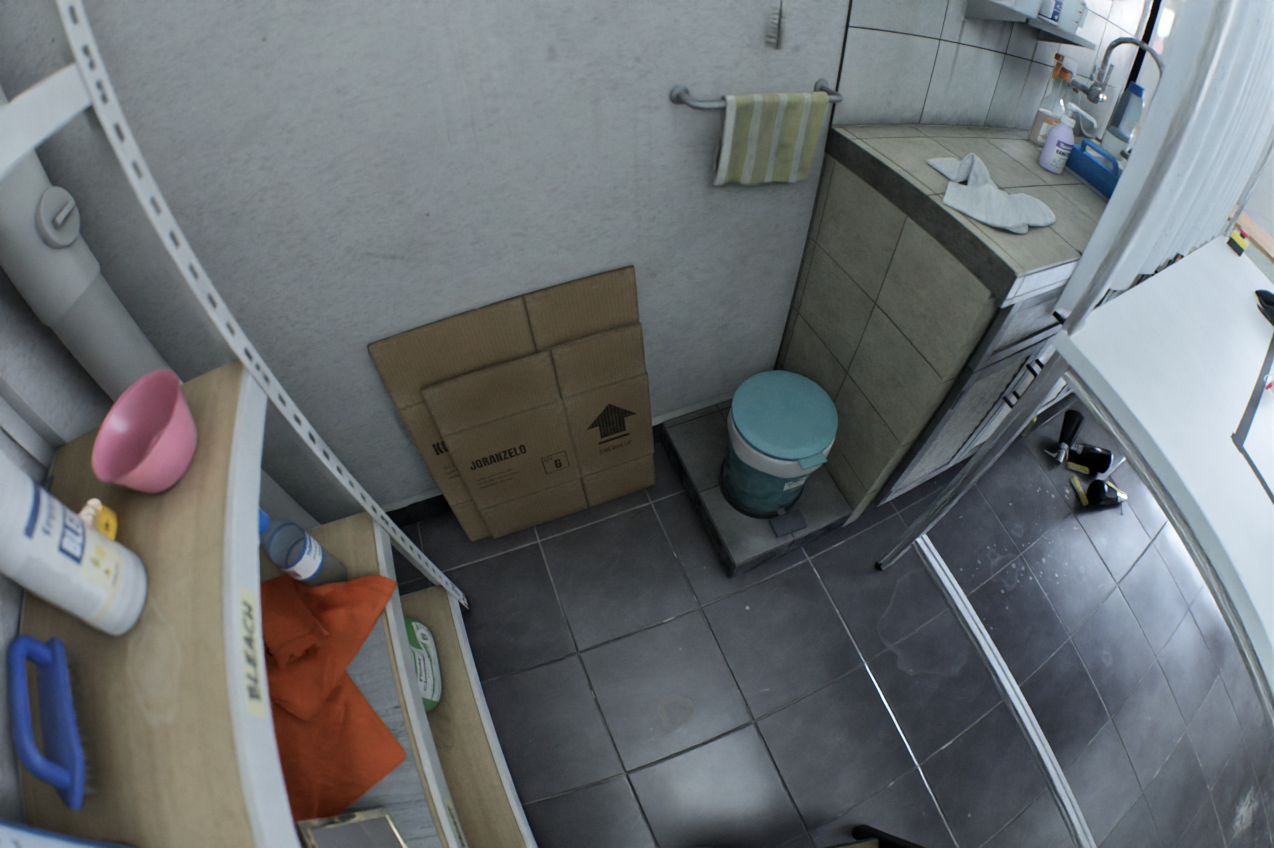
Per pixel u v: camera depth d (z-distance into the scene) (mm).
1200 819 511
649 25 592
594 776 918
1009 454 1366
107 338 452
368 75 508
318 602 612
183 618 292
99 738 209
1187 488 380
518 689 1036
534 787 899
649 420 1185
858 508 1178
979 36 714
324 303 734
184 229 524
